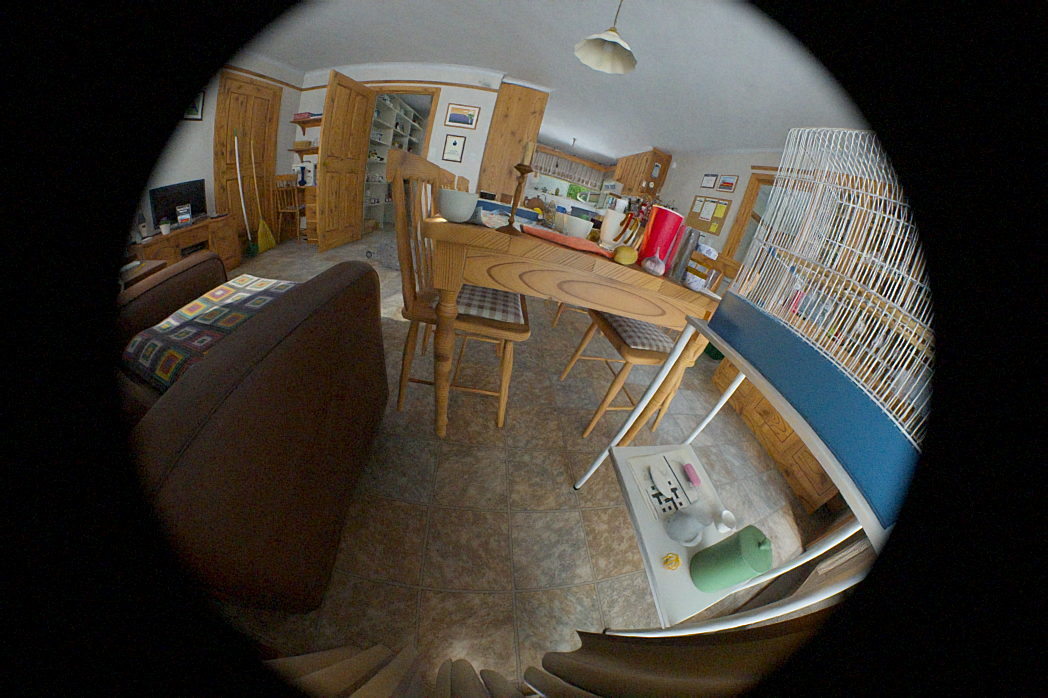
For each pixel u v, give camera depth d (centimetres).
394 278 198.8
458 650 33.2
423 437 85.8
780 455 106.7
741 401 146.6
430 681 24.6
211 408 15.5
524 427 102.6
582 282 58.3
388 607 37.6
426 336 116.1
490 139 246.8
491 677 23.0
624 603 48.6
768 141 127.4
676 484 57.7
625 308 63.1
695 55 81.0
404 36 113.2
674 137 231.8
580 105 238.5
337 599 34.0
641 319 65.4
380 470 69.7
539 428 104.0
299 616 25.5
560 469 88.6
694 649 14.5
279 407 26.3
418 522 60.0
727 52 62.8
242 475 17.6
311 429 35.6
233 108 80.6
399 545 52.6
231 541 12.8
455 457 82.7
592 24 87.4
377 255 196.9
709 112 141.7
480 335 154.7
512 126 239.2
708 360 220.5
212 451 14.0
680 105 155.0
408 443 81.7
